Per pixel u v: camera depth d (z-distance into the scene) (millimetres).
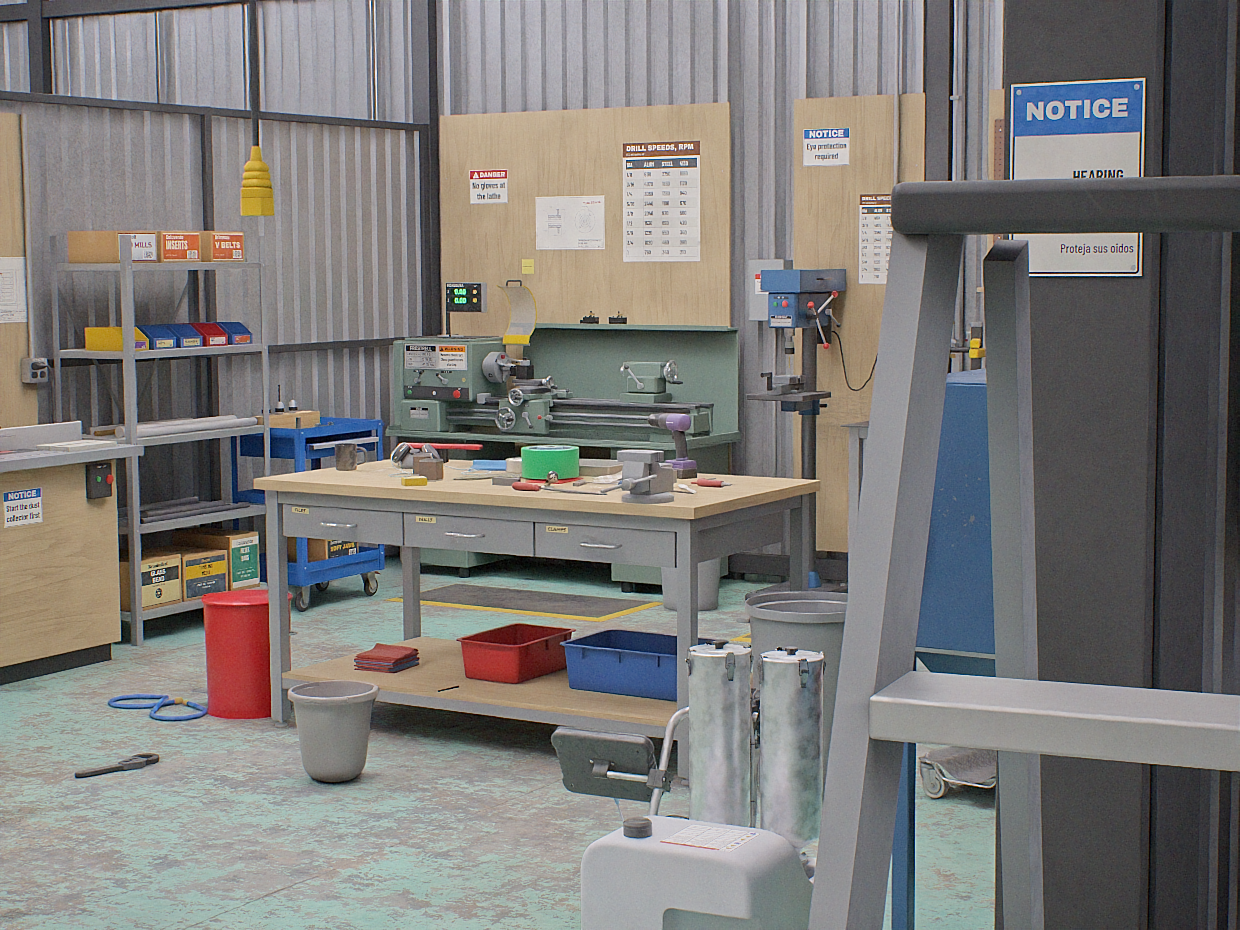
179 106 10037
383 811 6515
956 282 1308
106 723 7763
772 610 6840
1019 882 1509
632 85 11126
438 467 7473
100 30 13040
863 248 10406
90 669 8774
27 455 8530
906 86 10329
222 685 7825
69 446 8710
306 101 12231
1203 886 3703
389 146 11490
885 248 10345
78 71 13136
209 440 10357
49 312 9466
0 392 9138
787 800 5126
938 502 4469
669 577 10104
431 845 6139
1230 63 3633
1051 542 3170
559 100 11341
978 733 1180
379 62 11884
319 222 11048
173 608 9466
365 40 11973
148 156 9949
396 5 11840
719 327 10648
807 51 10502
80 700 8166
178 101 12748
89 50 13072
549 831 6278
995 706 1177
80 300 9643
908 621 1265
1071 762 3185
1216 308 3606
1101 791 3165
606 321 11211
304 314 10980
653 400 10554
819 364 10587
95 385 9723
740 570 10944
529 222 11407
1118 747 1150
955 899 5600
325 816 6462
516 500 7013
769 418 10856
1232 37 3628
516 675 7421
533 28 11386
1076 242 3106
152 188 9968
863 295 10429
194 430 9594
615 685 7233
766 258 10809
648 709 7003
